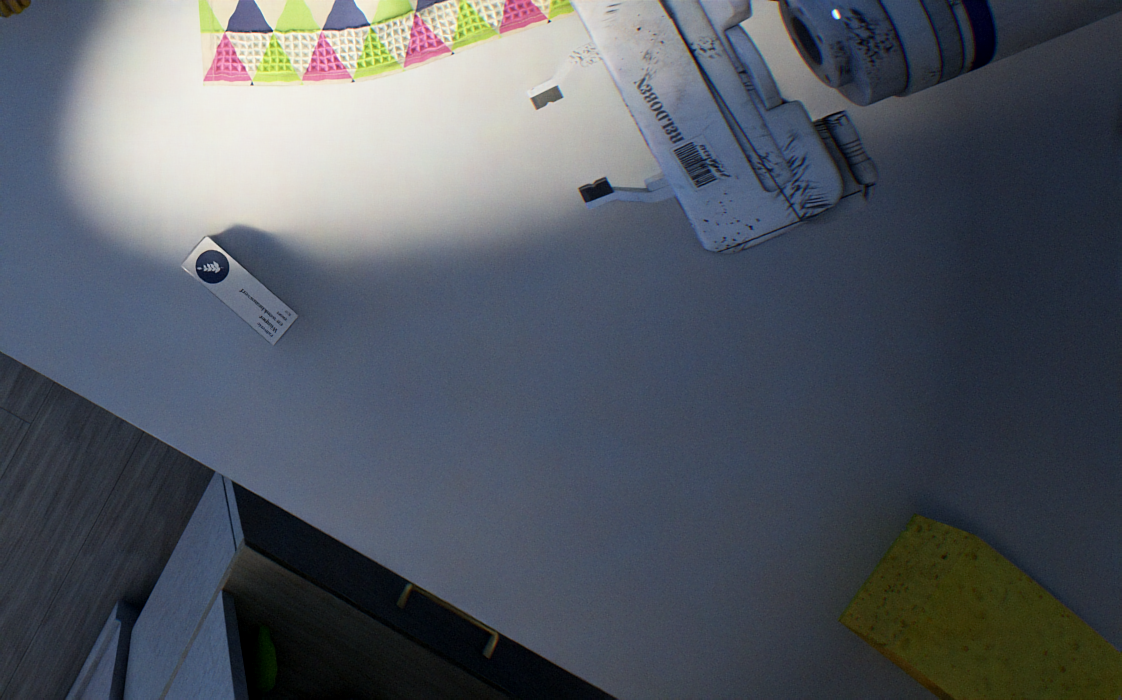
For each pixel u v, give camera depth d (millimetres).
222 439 642
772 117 434
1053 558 638
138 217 649
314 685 882
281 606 885
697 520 639
